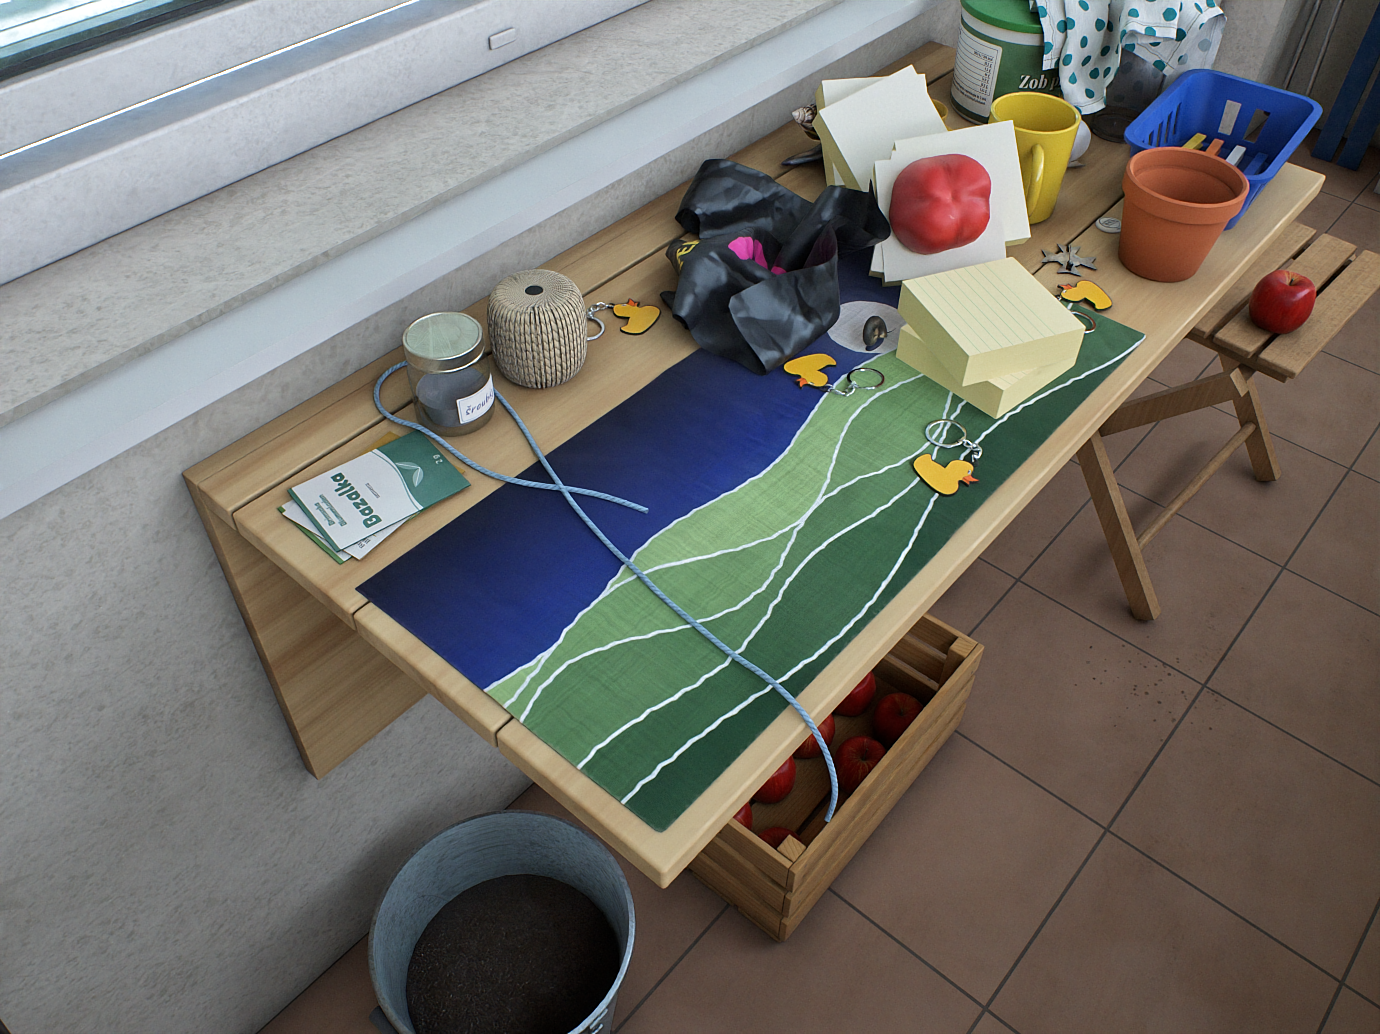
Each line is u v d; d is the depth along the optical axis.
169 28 0.824
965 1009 1.303
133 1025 1.098
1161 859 1.436
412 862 1.171
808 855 1.231
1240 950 1.354
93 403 0.725
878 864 1.427
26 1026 0.983
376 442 0.846
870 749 1.463
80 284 0.799
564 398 0.889
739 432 0.862
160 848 1.006
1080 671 1.639
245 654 0.971
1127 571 1.669
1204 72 1.150
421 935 1.222
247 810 1.074
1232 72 2.610
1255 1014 1.302
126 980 1.057
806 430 0.859
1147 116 1.081
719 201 1.026
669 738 0.673
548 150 0.957
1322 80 2.740
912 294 0.892
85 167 0.800
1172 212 0.948
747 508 0.804
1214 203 1.003
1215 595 1.743
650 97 1.024
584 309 0.882
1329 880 1.418
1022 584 1.754
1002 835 1.457
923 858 1.433
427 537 0.784
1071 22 1.105
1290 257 1.570
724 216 1.031
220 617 0.927
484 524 0.792
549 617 0.734
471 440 0.854
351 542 0.774
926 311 0.878
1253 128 2.783
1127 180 0.975
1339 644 1.679
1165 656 1.660
